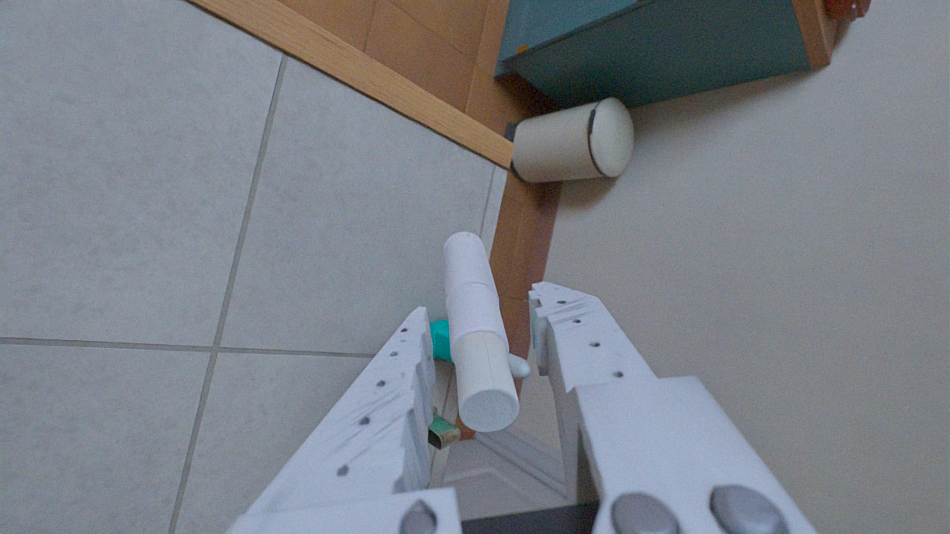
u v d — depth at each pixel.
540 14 1.247
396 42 1.195
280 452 0.208
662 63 1.191
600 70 1.289
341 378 0.227
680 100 1.354
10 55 0.135
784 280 1.050
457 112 0.260
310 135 0.202
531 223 1.689
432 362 0.101
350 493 0.055
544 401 1.531
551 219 1.662
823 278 0.993
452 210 0.267
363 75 0.215
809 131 1.070
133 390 0.166
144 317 0.166
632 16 1.033
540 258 1.666
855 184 0.981
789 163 1.090
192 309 0.177
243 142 0.183
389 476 0.057
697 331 1.181
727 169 1.204
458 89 1.365
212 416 0.186
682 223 1.272
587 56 1.232
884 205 0.936
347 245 0.221
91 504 0.161
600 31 1.112
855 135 0.999
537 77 1.405
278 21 0.186
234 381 0.191
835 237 0.990
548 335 0.093
